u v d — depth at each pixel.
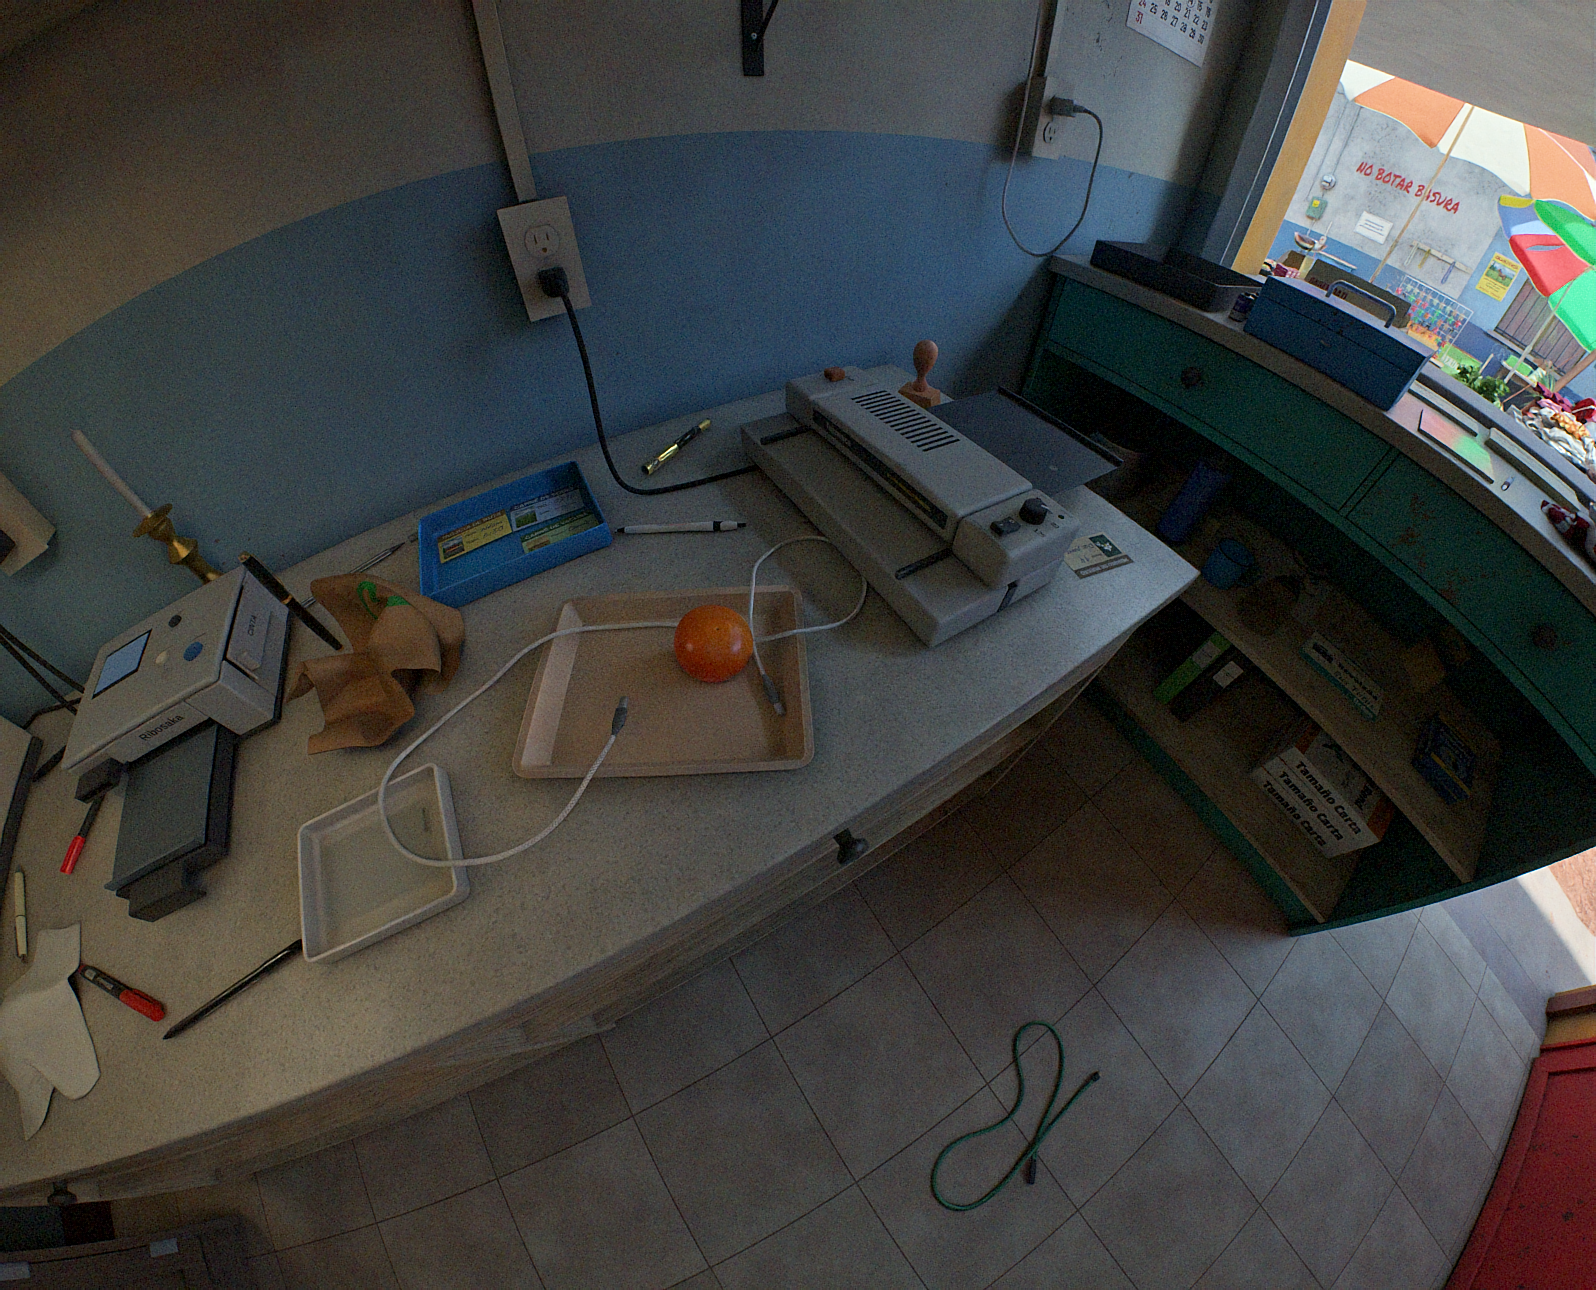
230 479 0.388
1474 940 0.759
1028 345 0.932
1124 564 0.492
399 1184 0.576
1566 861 0.816
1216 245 0.791
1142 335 0.725
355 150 0.277
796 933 0.923
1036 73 0.503
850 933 0.923
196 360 0.301
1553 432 1.038
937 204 0.612
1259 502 1.005
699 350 0.613
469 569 0.474
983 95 0.507
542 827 0.321
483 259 0.408
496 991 0.255
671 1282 0.539
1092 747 1.173
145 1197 0.383
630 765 0.340
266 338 0.334
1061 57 0.493
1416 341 0.453
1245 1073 0.704
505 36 0.273
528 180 0.371
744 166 0.467
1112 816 1.062
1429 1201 0.432
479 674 0.398
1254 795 0.959
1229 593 0.873
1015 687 0.397
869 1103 0.736
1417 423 0.463
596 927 0.283
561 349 0.521
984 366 0.915
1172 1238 0.539
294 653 0.407
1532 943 0.704
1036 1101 0.724
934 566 0.423
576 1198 0.614
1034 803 1.087
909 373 0.833
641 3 0.300
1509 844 0.462
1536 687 0.377
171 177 0.195
